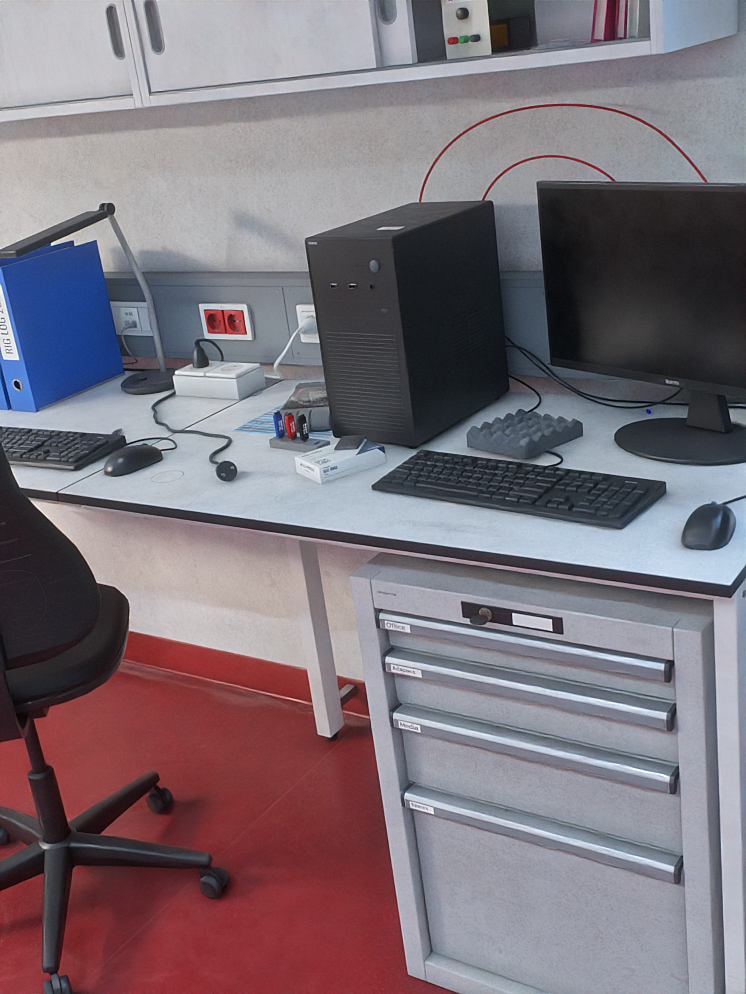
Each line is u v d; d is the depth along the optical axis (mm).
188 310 2748
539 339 2293
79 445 2307
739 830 1666
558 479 1838
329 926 2344
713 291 1798
